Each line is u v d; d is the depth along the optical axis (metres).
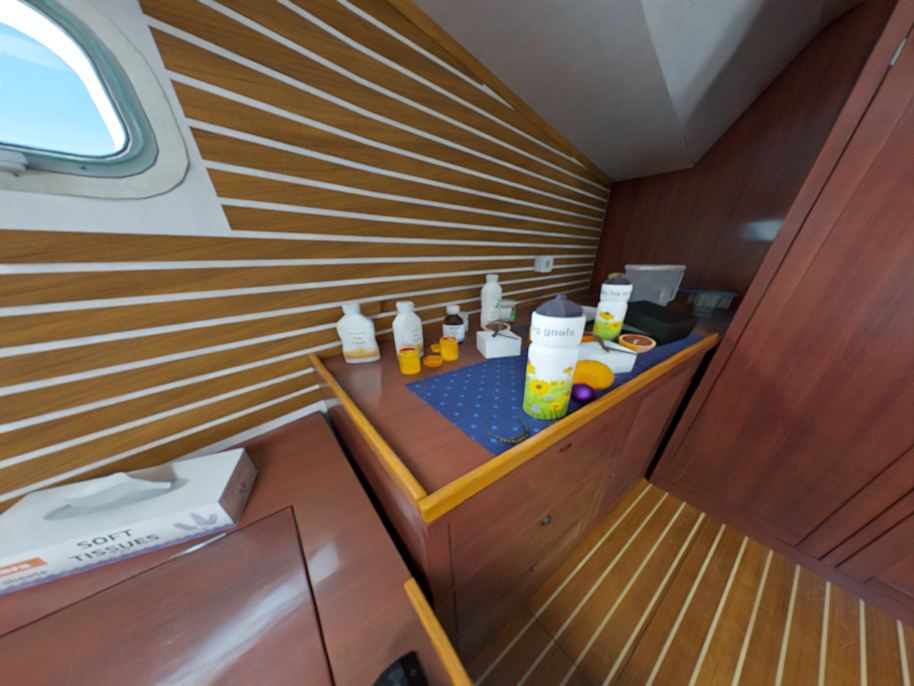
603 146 1.030
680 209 1.233
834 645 0.627
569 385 0.364
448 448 0.331
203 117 0.373
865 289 0.557
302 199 0.492
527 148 0.878
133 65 0.319
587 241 1.435
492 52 0.622
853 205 0.537
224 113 0.387
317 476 0.453
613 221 1.458
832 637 0.640
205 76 0.364
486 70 0.673
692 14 0.566
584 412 0.364
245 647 0.256
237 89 0.389
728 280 1.187
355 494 0.419
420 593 0.274
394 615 0.279
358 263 0.612
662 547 0.836
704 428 0.860
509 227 0.950
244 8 0.372
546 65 0.650
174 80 0.345
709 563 0.793
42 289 0.318
